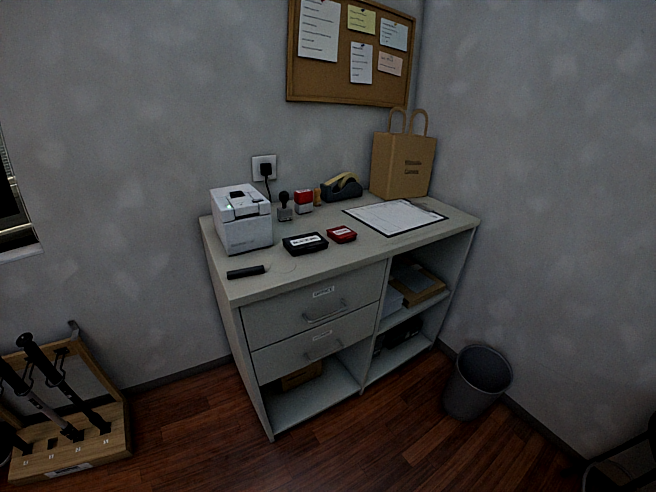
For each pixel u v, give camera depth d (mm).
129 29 456
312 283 594
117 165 595
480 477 731
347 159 1029
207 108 672
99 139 538
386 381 1132
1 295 487
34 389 629
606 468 587
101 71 467
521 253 849
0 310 494
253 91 721
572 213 668
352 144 1009
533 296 835
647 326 504
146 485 623
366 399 1049
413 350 1215
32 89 379
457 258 1039
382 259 680
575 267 688
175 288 857
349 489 722
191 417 892
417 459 816
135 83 531
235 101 707
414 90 1048
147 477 648
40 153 454
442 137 1017
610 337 606
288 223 785
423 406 1018
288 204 923
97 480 578
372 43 834
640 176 474
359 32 788
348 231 716
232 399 995
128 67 502
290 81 753
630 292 545
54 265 577
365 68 869
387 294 964
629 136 472
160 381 974
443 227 829
